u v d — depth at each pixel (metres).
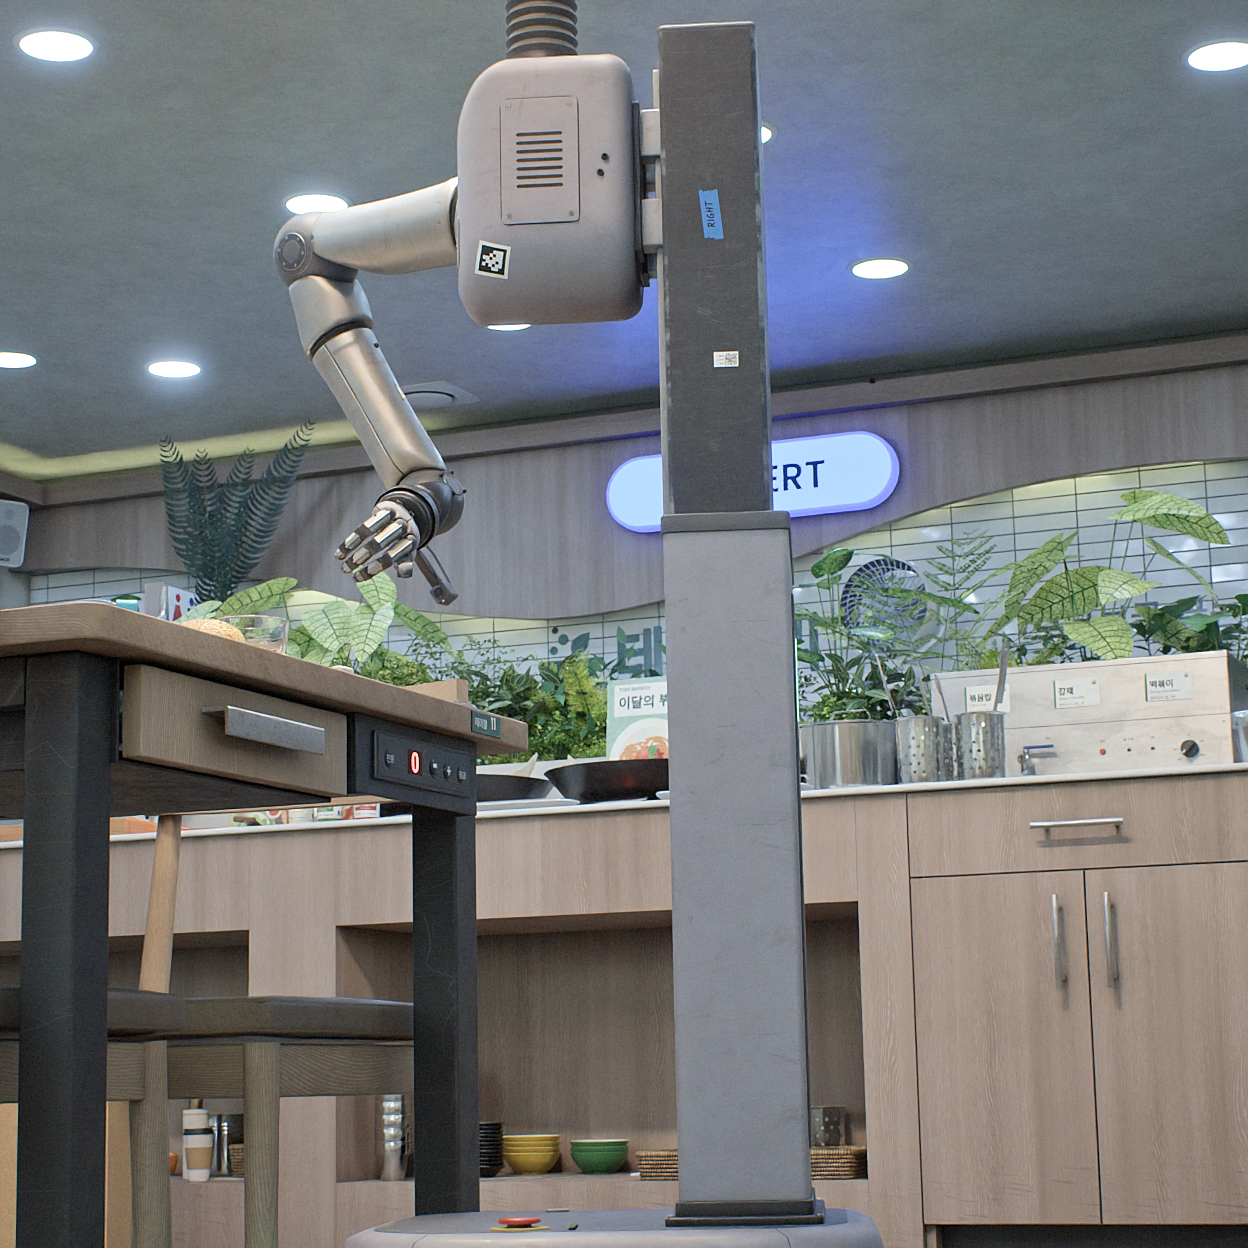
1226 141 6.844
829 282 7.987
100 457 9.979
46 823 2.003
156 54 6.120
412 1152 5.334
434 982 2.586
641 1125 5.487
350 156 6.820
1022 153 6.903
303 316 2.658
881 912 4.820
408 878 5.203
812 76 6.344
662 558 9.088
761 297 2.225
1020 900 4.724
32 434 9.610
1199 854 4.615
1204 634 5.346
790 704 2.149
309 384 9.014
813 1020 5.379
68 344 8.469
